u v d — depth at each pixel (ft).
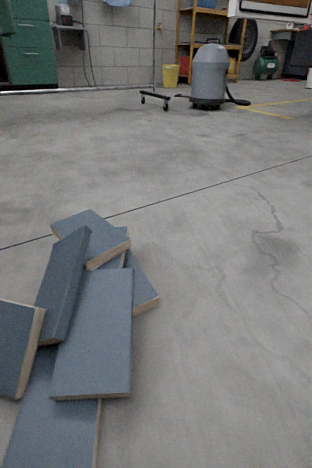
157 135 5.171
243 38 14.504
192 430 1.113
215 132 5.466
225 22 15.114
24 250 2.102
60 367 1.154
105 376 1.119
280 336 1.498
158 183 3.250
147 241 2.238
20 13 8.494
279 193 3.077
